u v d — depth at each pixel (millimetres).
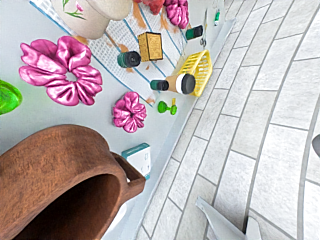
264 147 332
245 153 346
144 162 380
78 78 231
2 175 131
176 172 422
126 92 320
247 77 454
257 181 310
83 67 222
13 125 200
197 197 356
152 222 392
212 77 544
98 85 247
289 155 306
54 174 116
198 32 414
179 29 419
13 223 93
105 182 196
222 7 610
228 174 343
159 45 317
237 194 317
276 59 434
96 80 241
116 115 289
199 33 416
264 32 516
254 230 199
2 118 192
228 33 615
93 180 219
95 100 269
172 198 391
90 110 266
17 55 190
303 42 421
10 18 183
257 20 569
